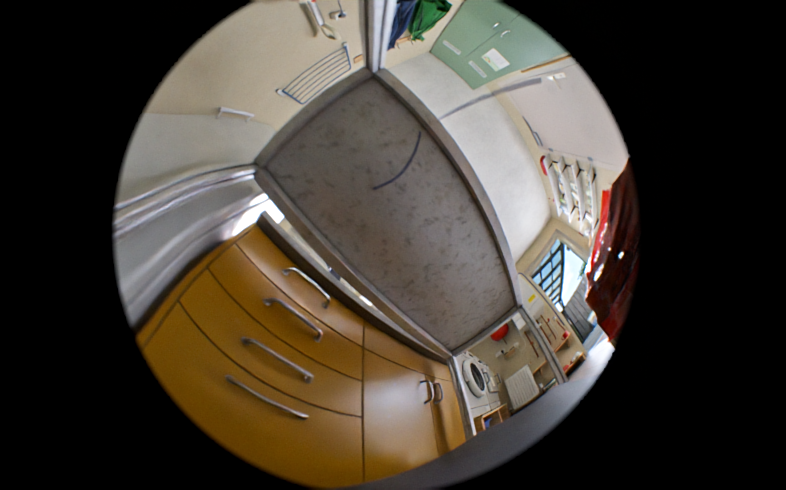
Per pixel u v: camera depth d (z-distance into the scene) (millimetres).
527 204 2097
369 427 244
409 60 1428
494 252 584
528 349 1202
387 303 600
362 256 572
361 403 325
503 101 1476
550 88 439
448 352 740
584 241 1148
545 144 1300
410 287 616
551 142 1134
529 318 564
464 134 1803
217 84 243
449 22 480
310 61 652
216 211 295
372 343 596
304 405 218
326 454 90
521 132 1673
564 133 745
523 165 1894
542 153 1506
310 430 151
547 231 2121
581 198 932
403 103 415
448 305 655
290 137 437
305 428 150
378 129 449
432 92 1618
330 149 464
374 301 586
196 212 229
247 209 494
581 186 878
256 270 424
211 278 270
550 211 2133
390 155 475
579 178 848
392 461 109
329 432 172
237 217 439
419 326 688
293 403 204
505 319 686
